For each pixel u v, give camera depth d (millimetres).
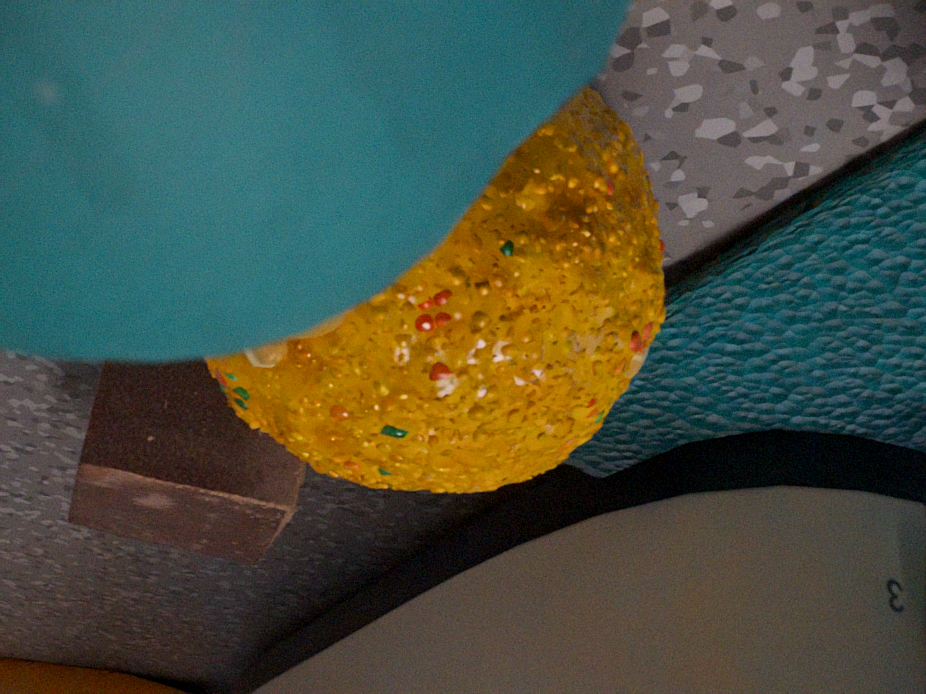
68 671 354
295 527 229
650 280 99
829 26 106
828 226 129
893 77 111
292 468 162
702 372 153
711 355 150
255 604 277
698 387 155
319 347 90
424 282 86
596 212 93
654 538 160
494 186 88
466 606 188
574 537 171
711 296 141
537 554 176
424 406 91
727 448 162
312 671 247
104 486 157
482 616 183
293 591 265
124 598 283
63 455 207
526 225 89
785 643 143
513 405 94
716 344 148
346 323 88
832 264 135
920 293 138
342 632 237
